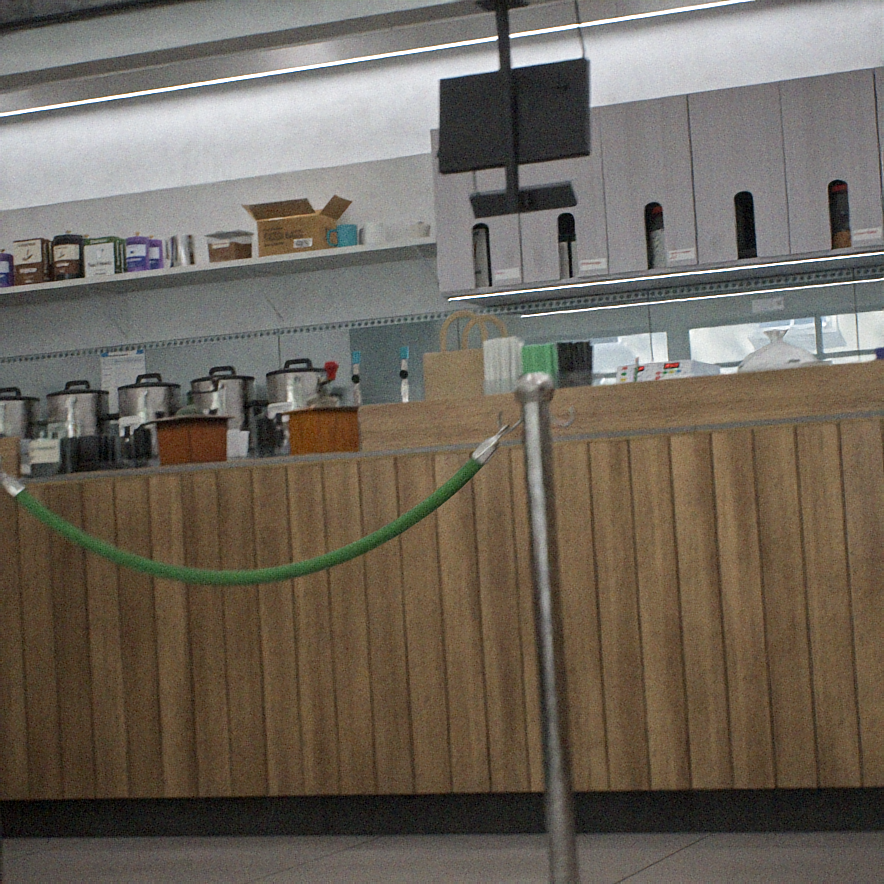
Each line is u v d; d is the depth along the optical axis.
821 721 4.778
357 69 8.944
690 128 7.763
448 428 5.138
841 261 7.782
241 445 5.955
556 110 5.150
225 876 4.645
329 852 4.937
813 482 4.800
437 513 5.136
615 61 8.524
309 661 5.252
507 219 8.018
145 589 5.428
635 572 4.950
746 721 4.842
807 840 4.674
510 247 8.010
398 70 8.875
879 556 4.740
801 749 4.793
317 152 9.003
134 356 9.119
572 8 8.443
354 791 5.197
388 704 5.170
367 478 5.207
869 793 4.754
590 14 8.415
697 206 7.745
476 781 5.080
